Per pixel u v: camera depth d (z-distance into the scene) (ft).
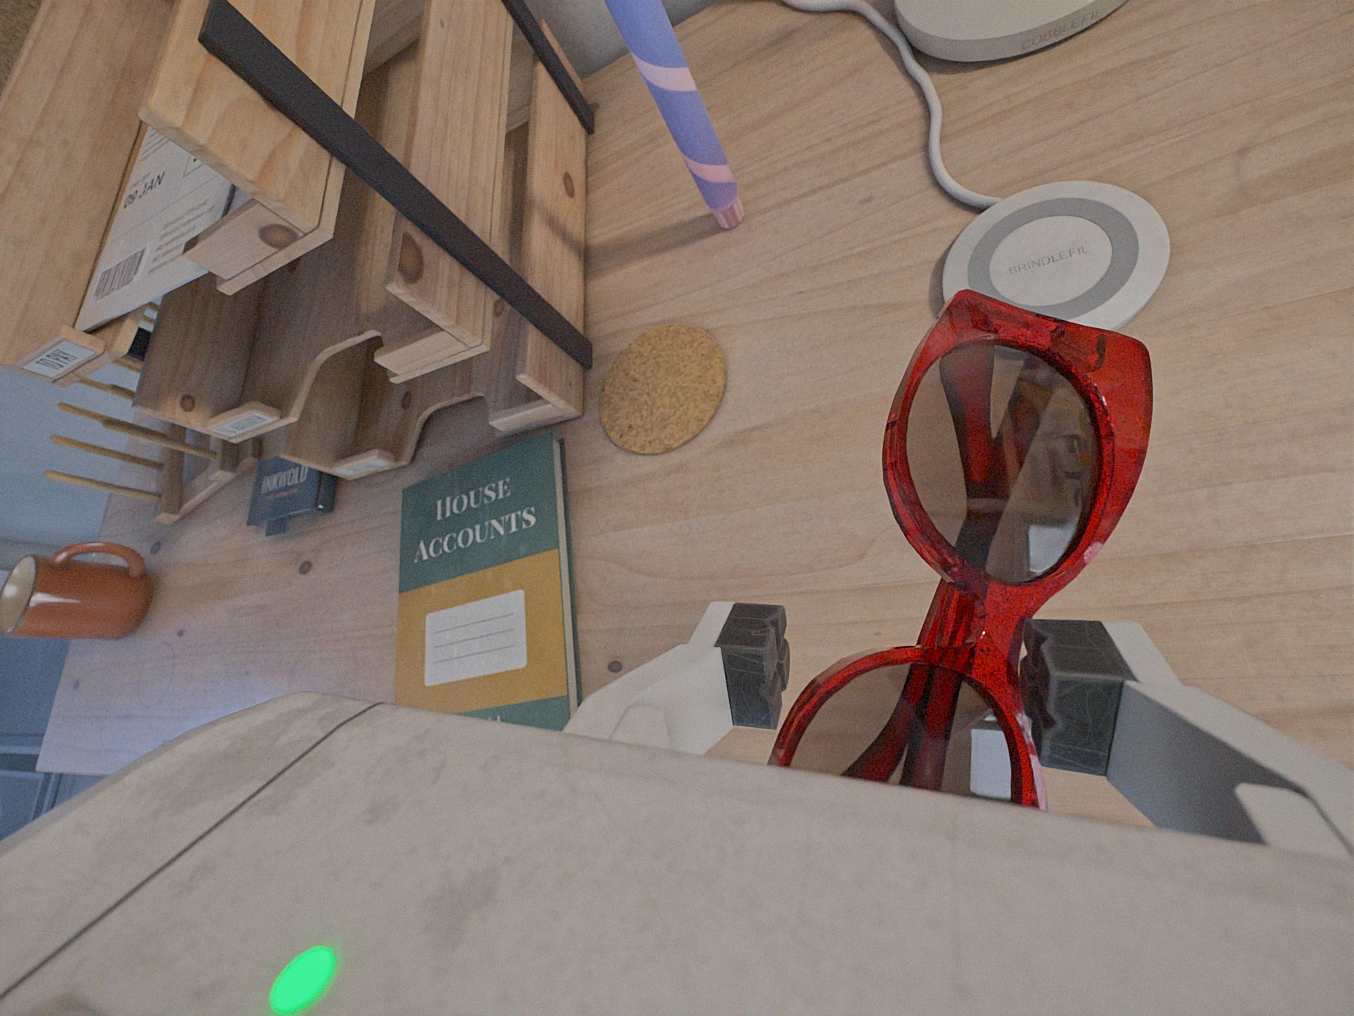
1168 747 0.222
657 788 0.188
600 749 0.212
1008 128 1.016
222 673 1.674
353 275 1.264
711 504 1.090
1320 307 0.756
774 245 1.179
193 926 0.170
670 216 1.334
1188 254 0.840
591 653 1.125
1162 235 0.832
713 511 1.084
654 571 1.108
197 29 0.633
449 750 0.222
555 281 1.262
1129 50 0.955
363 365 1.681
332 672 1.456
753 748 0.939
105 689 1.963
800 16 1.311
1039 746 0.270
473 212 1.034
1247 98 0.858
